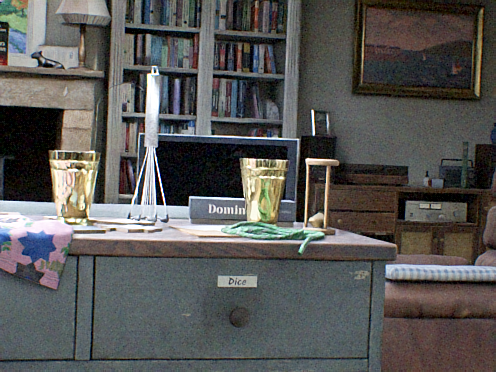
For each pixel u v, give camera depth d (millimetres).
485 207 6548
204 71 6250
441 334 2906
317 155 6502
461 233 6540
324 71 6784
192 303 1475
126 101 6173
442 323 2905
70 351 1437
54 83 5371
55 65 5516
